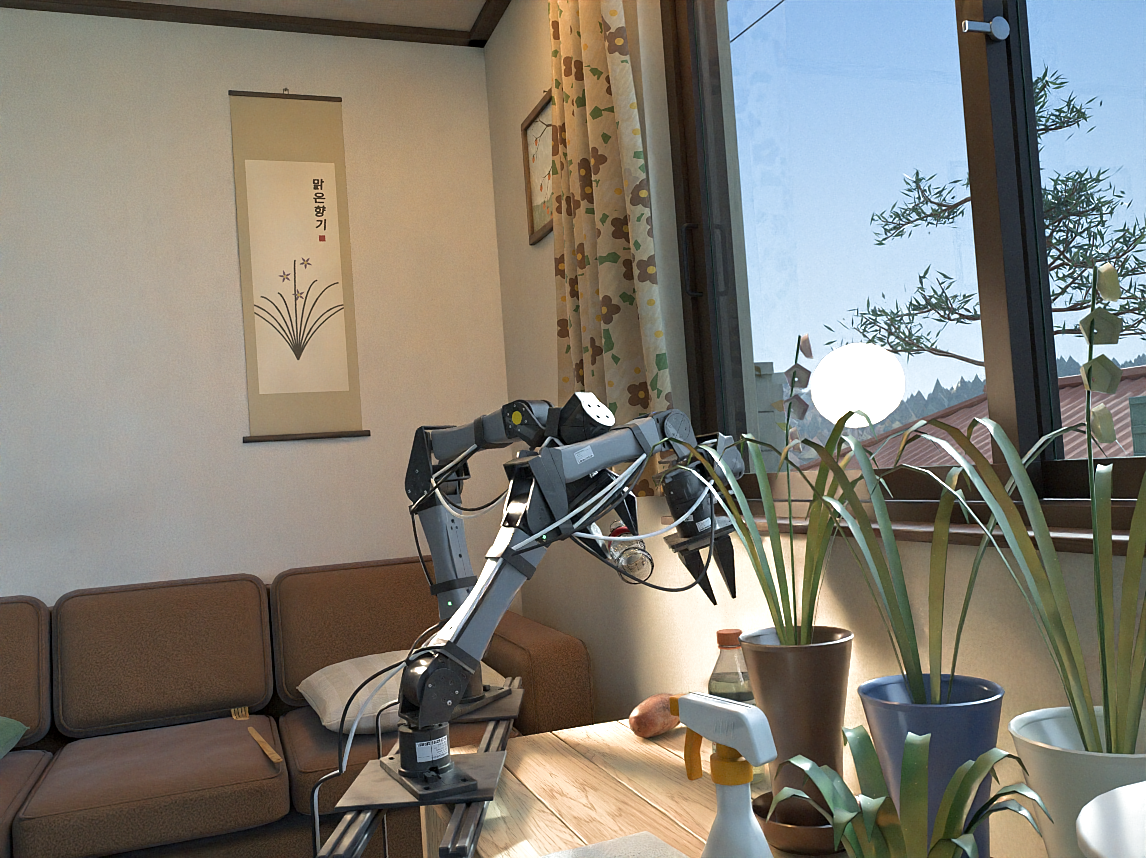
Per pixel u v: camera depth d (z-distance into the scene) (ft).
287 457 8.984
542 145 8.240
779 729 3.461
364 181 9.356
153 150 8.747
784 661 3.402
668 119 6.425
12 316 8.307
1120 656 2.370
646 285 5.855
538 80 8.311
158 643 7.689
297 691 7.989
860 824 1.860
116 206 8.622
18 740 7.060
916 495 4.398
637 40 6.413
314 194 9.175
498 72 9.396
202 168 8.876
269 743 7.040
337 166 9.260
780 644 3.588
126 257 8.626
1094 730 2.362
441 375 9.502
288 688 7.996
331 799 6.429
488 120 9.801
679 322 6.372
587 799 4.134
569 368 6.866
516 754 4.869
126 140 8.678
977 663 3.810
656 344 5.840
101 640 7.571
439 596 5.435
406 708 4.288
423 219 9.526
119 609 7.665
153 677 7.634
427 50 9.631
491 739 4.863
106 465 8.483
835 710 3.444
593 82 6.156
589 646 7.901
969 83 3.964
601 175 6.126
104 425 8.495
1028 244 3.911
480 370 9.634
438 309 9.527
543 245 8.427
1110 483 2.558
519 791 4.301
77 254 8.498
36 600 7.624
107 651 7.568
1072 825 2.205
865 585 4.447
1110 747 2.301
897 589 3.077
